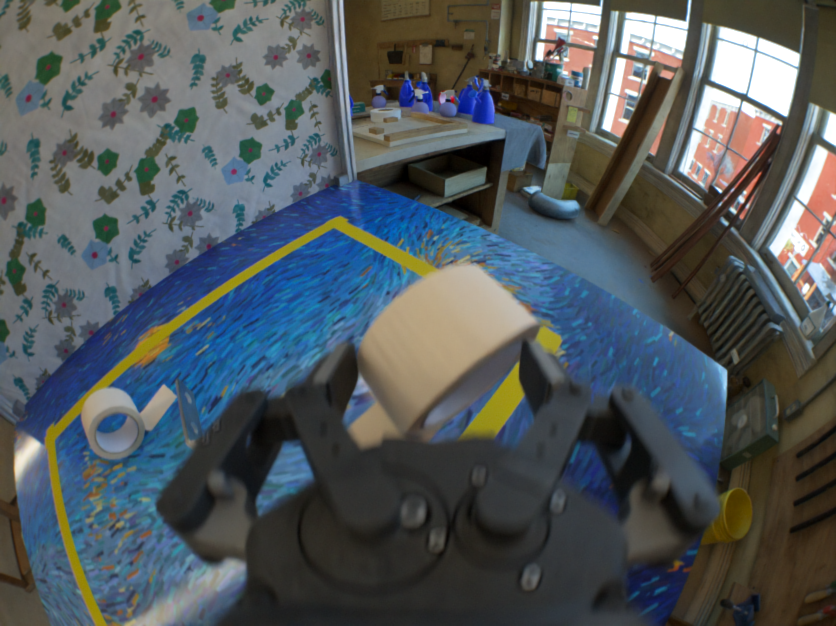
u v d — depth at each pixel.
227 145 0.480
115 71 0.213
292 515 0.052
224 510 0.055
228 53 0.358
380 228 0.595
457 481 0.061
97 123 0.242
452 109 1.362
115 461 0.246
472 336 0.113
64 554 0.116
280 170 0.612
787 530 0.279
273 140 0.555
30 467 0.174
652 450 0.058
